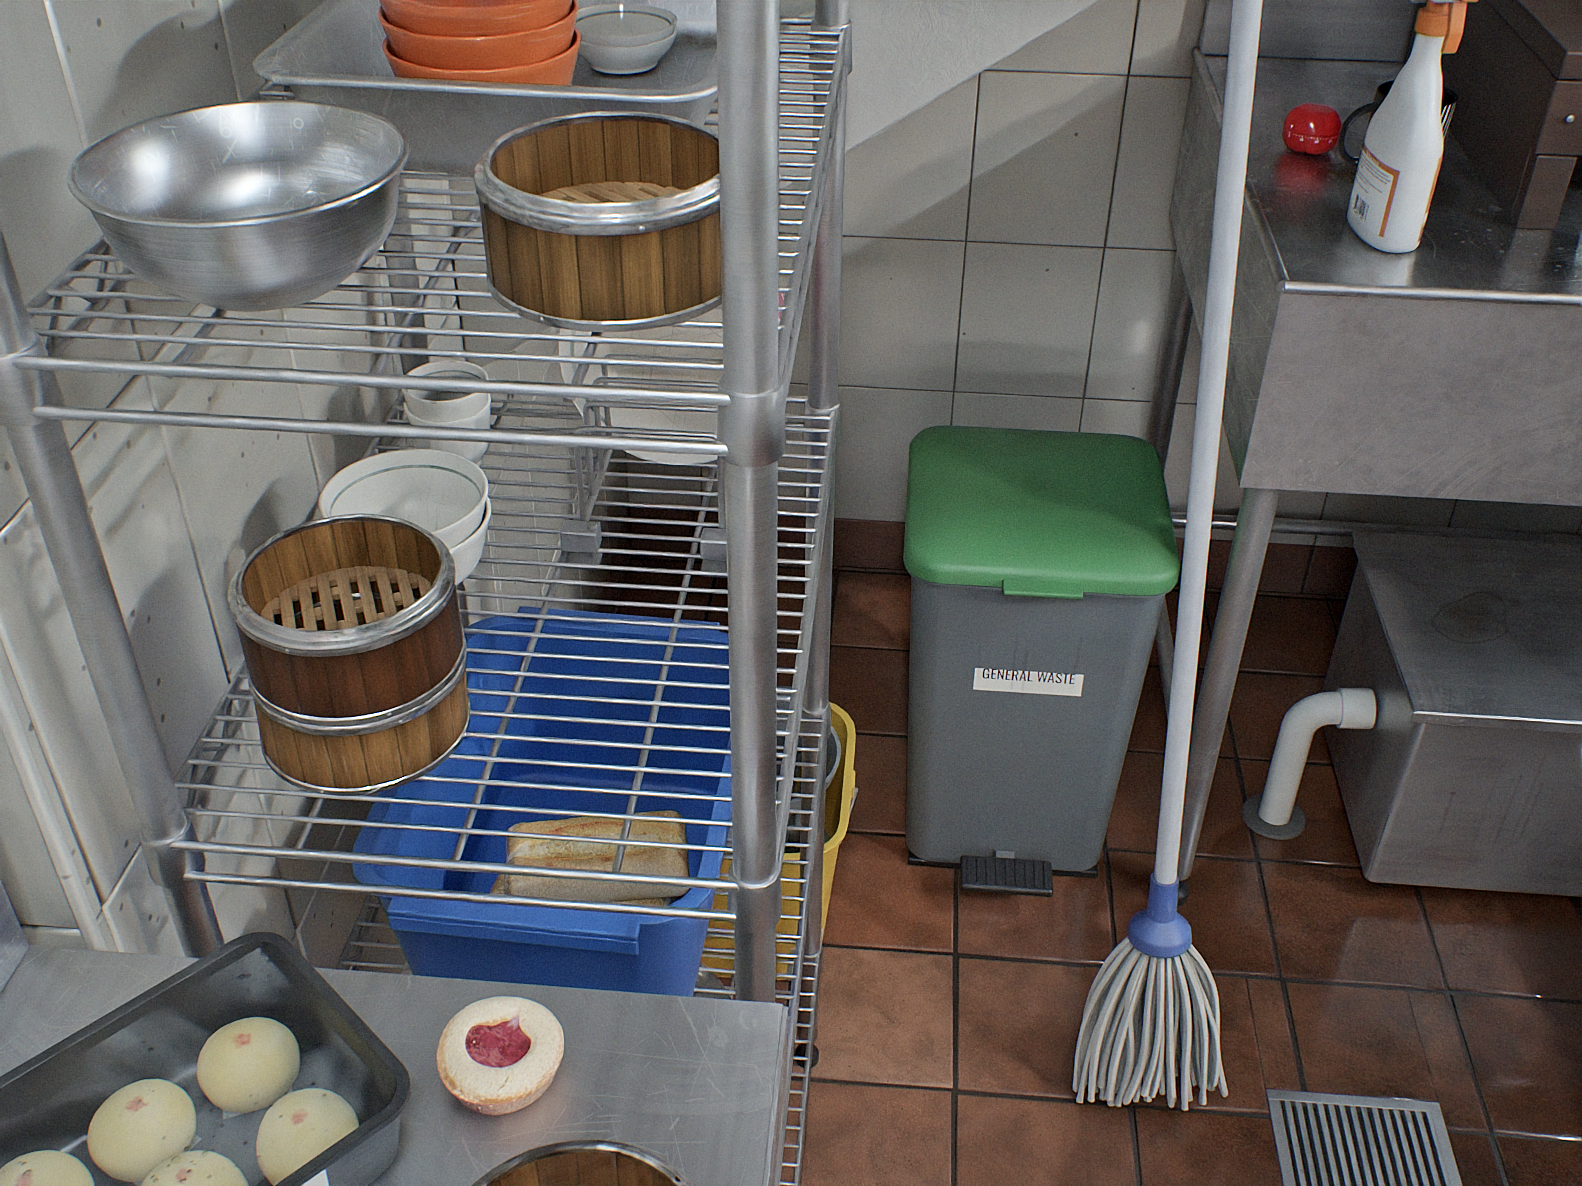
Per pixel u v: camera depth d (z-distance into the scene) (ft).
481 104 2.810
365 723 3.004
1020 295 7.713
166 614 3.237
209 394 3.376
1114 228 7.463
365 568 3.268
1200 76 6.645
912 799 6.760
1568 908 6.813
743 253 2.170
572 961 3.775
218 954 2.637
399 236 2.752
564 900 3.018
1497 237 5.326
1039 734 6.395
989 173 7.357
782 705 6.435
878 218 7.540
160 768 2.926
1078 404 8.047
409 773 3.136
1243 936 6.673
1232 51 4.321
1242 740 7.671
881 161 7.369
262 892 3.831
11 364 2.384
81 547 2.609
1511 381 5.140
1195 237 6.623
